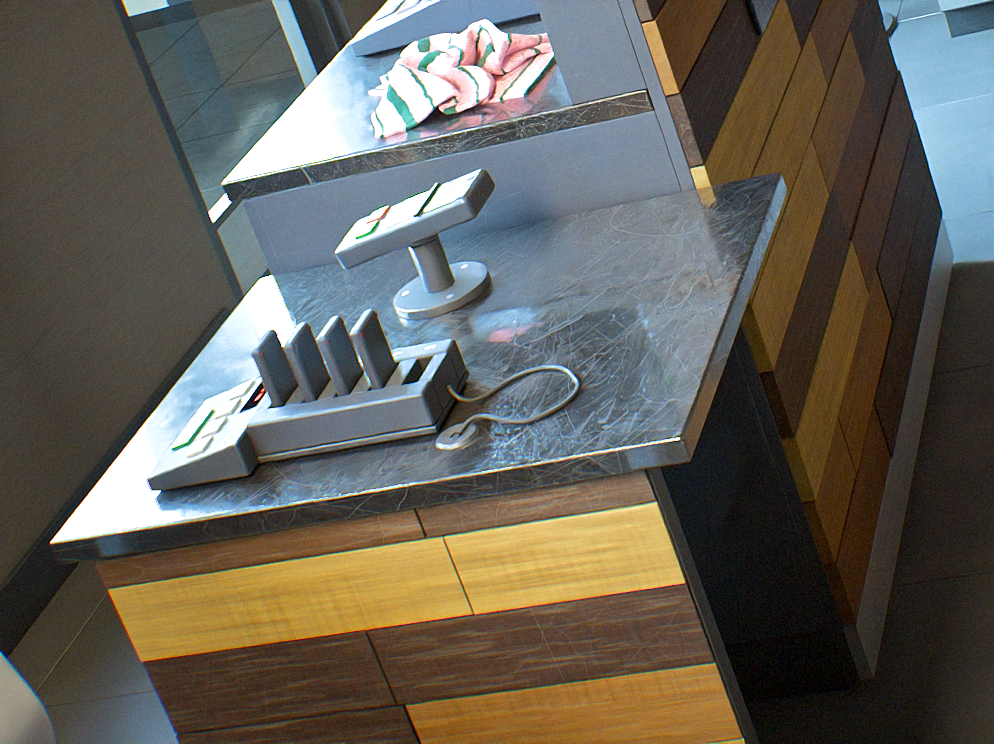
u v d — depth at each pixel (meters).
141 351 4.381
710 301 2.396
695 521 2.900
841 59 3.529
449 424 2.307
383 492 2.219
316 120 2.976
